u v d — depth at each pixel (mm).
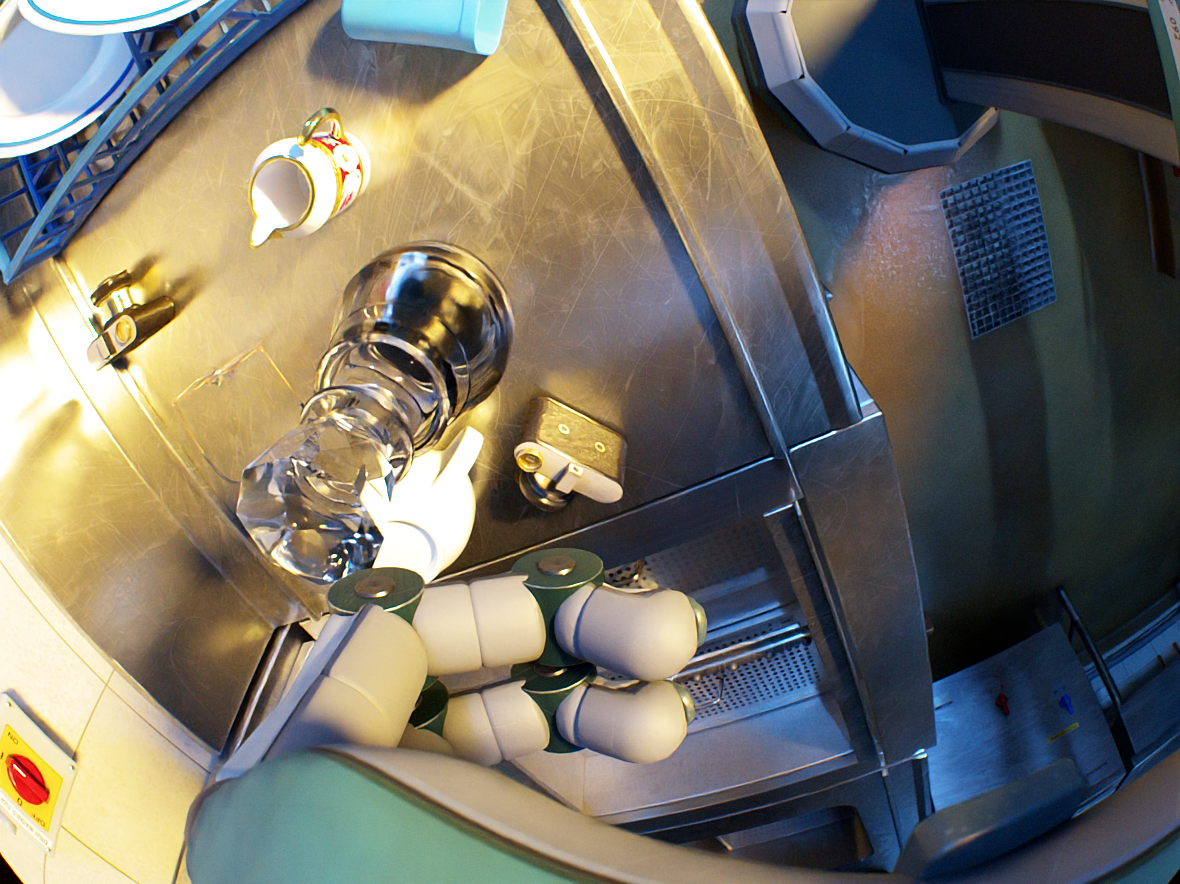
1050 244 1249
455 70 384
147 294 468
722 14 1058
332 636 80
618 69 384
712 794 920
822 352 482
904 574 617
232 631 624
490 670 941
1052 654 1667
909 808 969
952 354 1424
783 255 445
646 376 504
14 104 229
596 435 508
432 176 424
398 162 418
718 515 577
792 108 982
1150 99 365
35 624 400
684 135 407
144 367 507
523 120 404
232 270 459
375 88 389
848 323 1398
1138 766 1115
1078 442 1547
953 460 1588
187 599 579
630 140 410
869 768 854
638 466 548
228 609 632
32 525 408
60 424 480
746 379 488
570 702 93
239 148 406
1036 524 1713
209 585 620
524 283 467
